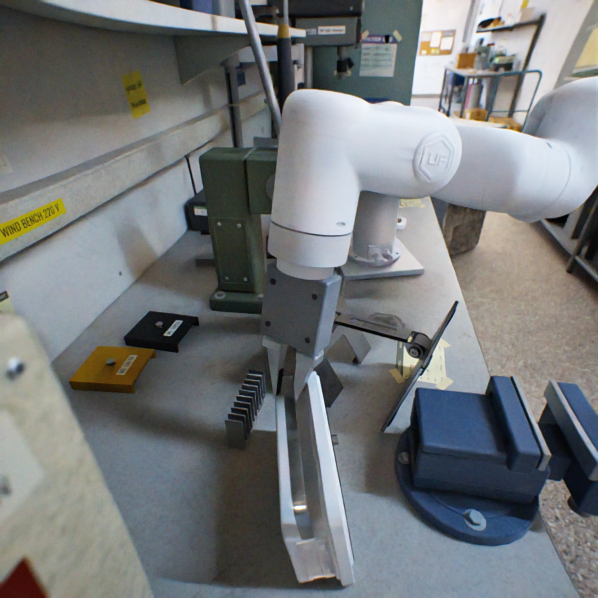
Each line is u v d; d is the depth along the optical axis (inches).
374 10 65.05
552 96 18.94
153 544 15.90
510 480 15.48
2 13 21.90
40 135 23.26
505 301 94.13
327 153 11.71
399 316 28.71
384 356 25.05
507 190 16.23
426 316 28.67
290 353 25.41
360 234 33.77
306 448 14.78
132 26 20.10
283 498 13.33
